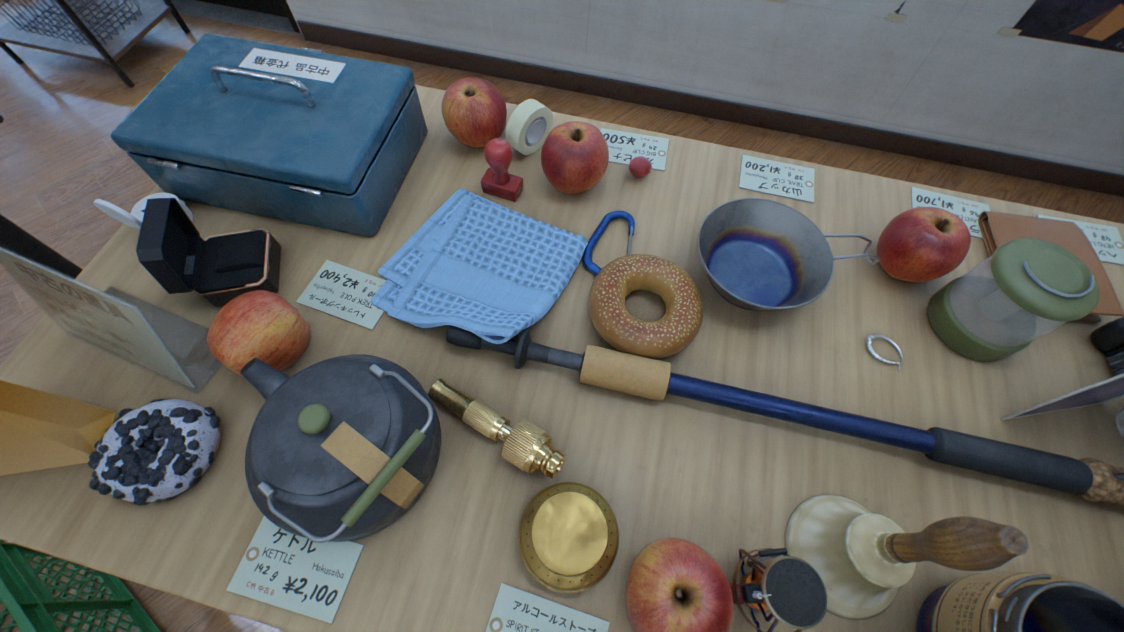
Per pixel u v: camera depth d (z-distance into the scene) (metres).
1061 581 0.288
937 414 0.430
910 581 0.367
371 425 0.343
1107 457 0.415
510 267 0.478
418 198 0.531
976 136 1.487
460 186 0.540
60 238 1.357
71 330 0.438
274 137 0.453
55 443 0.359
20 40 1.603
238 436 0.406
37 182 1.450
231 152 0.443
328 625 0.346
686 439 0.414
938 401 0.435
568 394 0.430
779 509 0.389
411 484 0.353
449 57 1.704
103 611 0.877
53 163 1.486
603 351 0.416
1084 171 1.487
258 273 0.452
